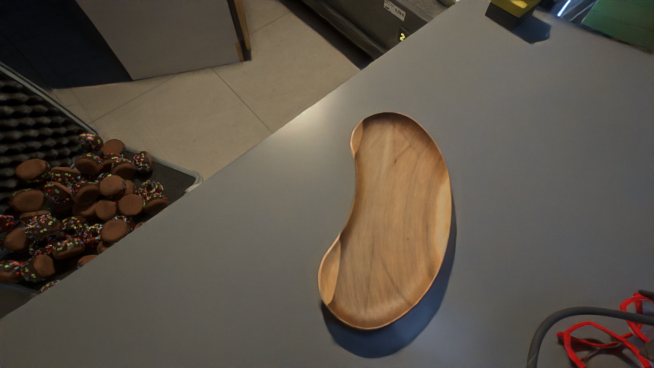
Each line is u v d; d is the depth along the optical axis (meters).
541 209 0.576
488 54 0.731
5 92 1.136
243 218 0.576
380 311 0.498
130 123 1.573
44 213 1.151
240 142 1.520
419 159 0.611
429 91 0.690
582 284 0.523
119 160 1.212
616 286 0.523
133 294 0.525
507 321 0.501
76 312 0.516
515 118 0.658
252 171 0.615
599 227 0.562
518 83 0.695
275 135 0.648
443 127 0.651
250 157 0.628
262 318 0.507
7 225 1.098
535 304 0.511
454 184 0.599
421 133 0.622
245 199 0.591
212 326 0.503
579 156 0.620
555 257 0.541
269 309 0.513
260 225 0.570
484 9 0.792
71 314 0.515
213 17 1.495
